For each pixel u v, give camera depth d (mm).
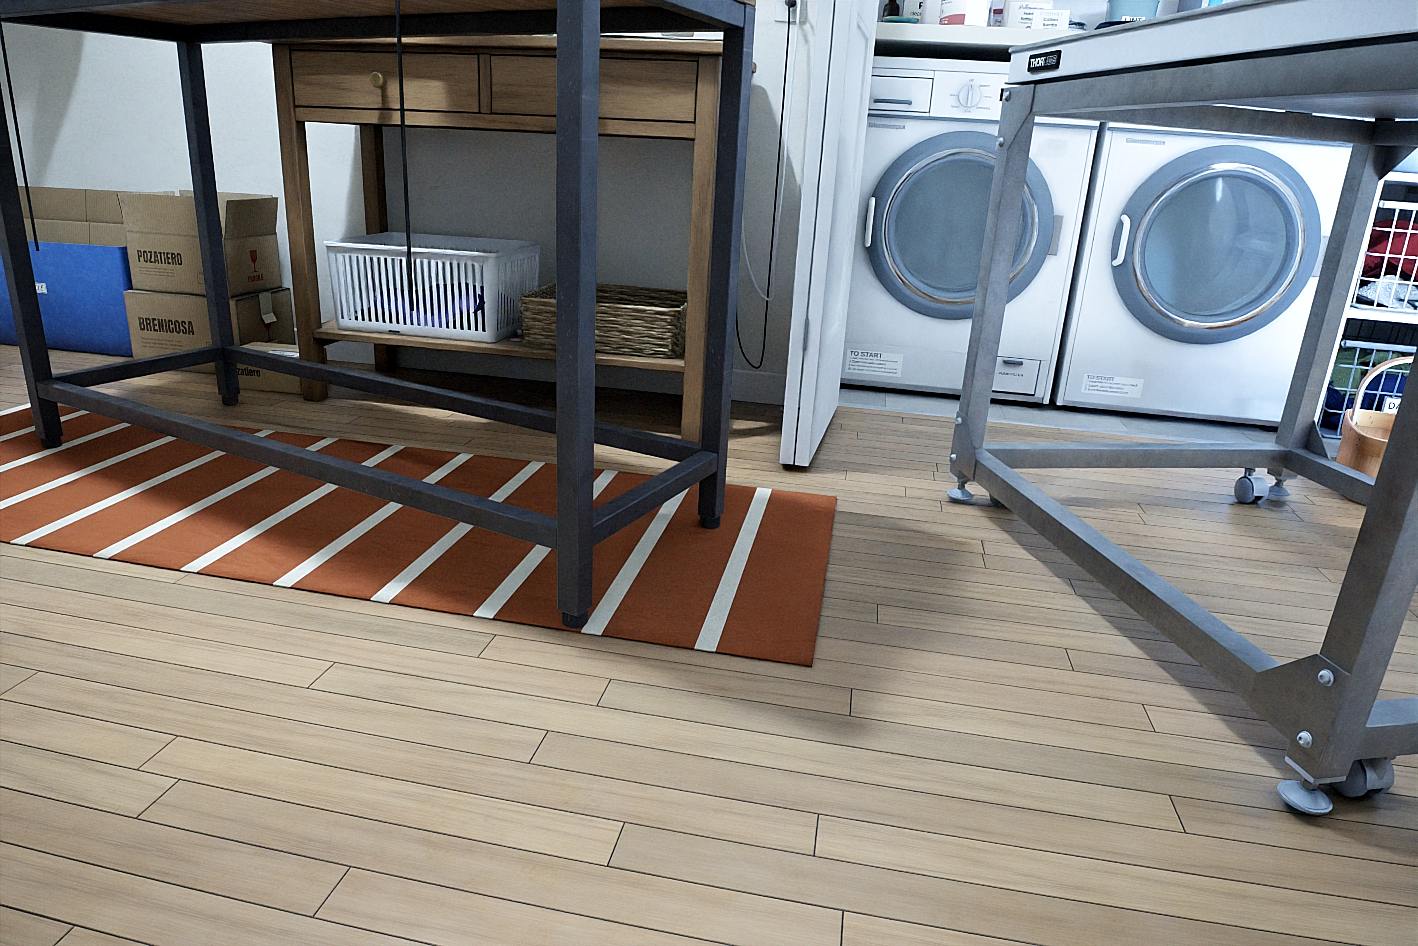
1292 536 1597
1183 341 2214
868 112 2195
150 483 1540
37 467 1582
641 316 1900
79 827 778
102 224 2440
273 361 1885
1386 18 764
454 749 917
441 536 1399
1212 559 1481
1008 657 1148
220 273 1915
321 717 953
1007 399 2451
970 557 1439
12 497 1448
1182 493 1788
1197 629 1015
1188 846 832
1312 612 1311
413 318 2001
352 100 1835
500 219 2256
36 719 917
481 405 1642
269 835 786
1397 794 916
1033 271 2224
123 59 2310
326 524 1418
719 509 1479
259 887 730
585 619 1158
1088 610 1284
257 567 1264
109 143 2396
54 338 2415
